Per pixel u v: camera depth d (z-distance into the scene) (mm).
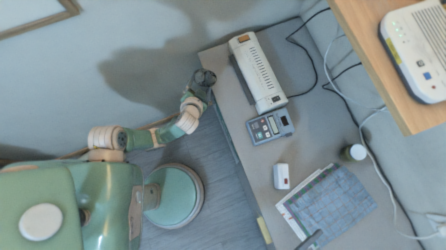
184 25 905
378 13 517
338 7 523
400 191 901
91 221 535
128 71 1044
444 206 735
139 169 711
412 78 451
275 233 901
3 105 942
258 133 950
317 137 983
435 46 463
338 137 982
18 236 290
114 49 883
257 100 959
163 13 810
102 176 551
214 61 1064
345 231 901
